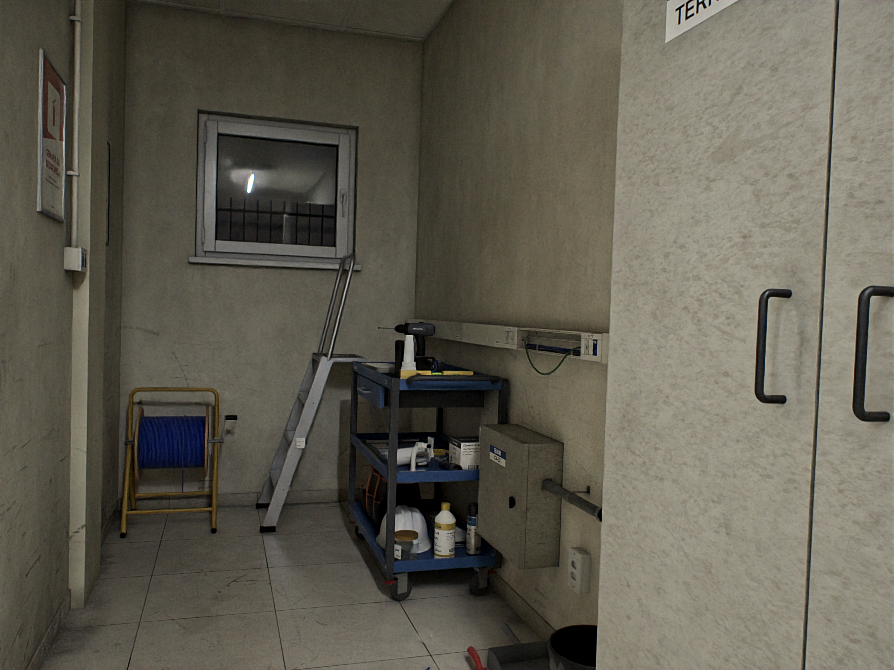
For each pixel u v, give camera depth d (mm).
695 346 995
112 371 3517
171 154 3814
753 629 876
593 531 2156
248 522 3689
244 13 3825
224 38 3865
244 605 2668
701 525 974
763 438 867
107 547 3246
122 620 2509
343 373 4122
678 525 1023
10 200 1781
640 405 1122
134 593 2744
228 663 2233
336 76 4040
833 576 764
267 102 3941
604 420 2108
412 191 4191
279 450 3951
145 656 2260
